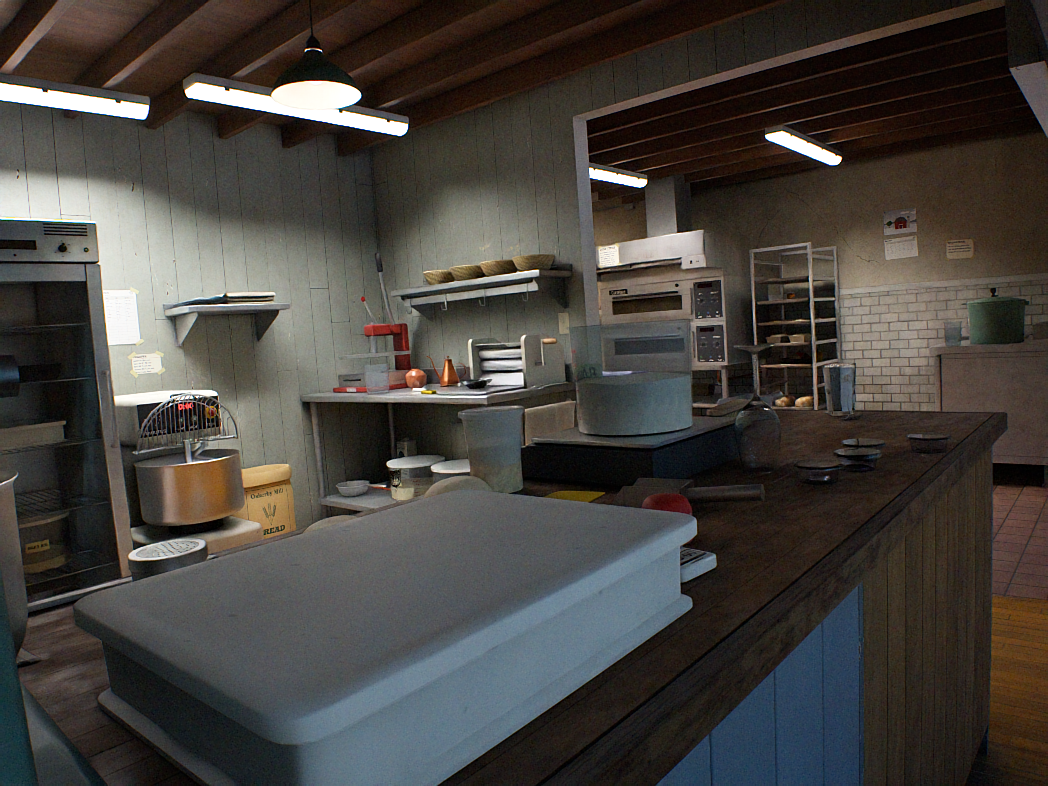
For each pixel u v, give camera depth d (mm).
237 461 3334
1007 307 4528
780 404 6211
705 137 5044
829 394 1900
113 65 3056
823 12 2963
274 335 4406
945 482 1212
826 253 6443
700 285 6188
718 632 649
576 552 630
